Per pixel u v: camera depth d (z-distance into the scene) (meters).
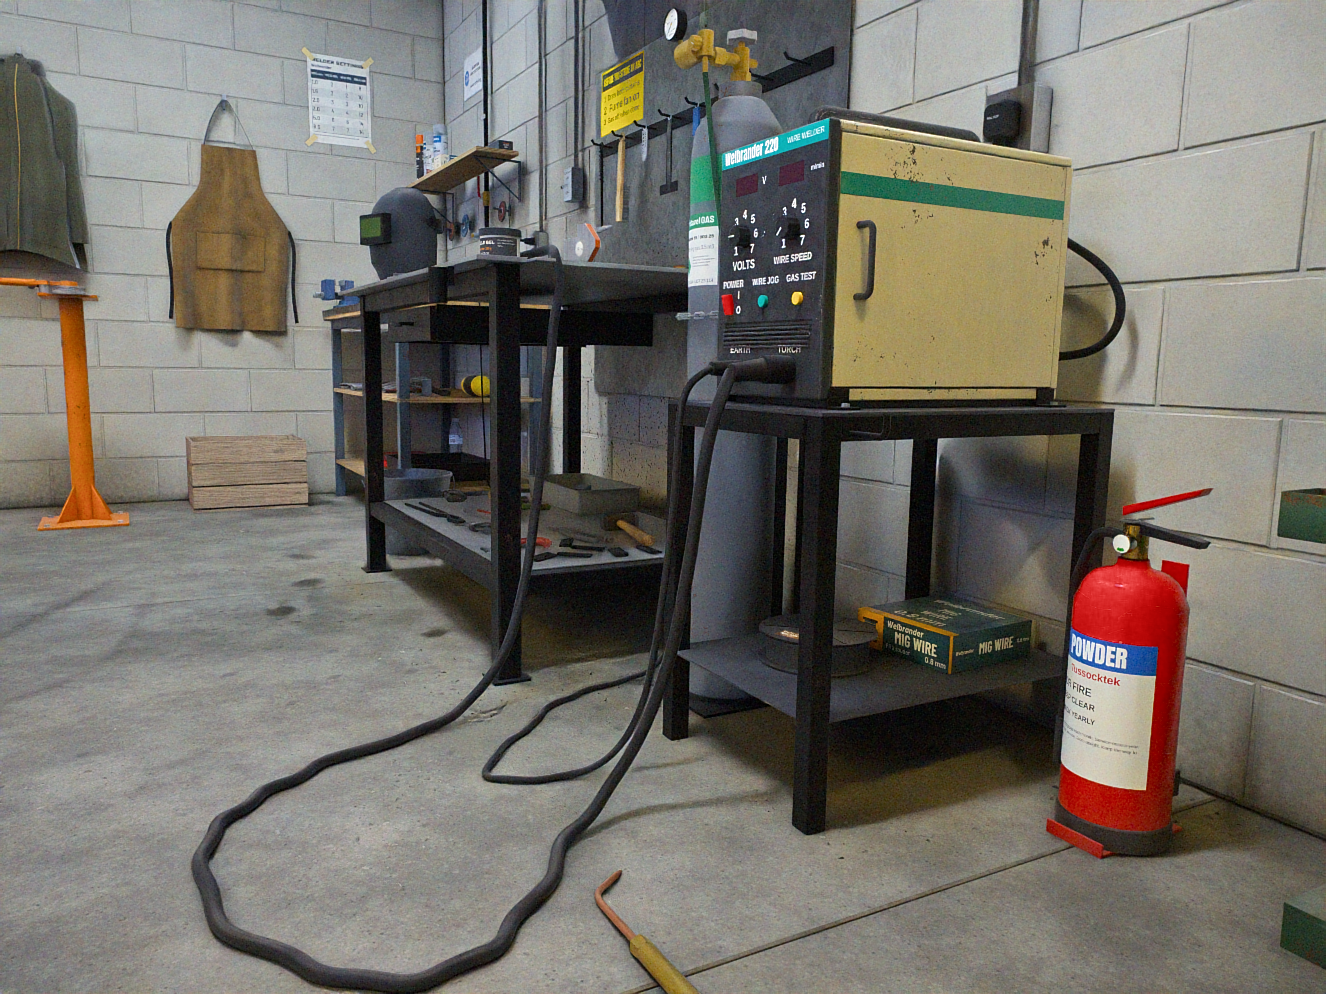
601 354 3.350
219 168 4.328
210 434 4.466
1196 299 1.515
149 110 4.189
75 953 1.085
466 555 2.207
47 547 3.333
